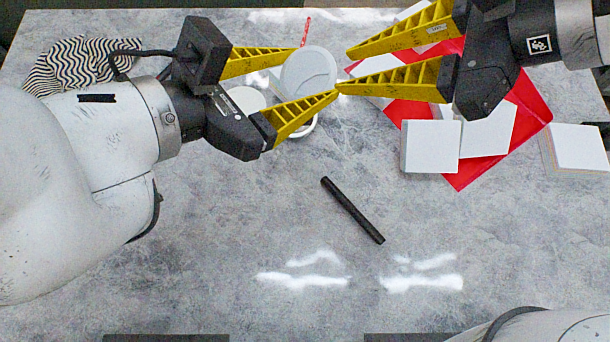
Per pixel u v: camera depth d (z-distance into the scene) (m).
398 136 0.708
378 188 0.663
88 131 0.269
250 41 0.808
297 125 0.390
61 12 0.845
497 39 0.274
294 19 0.836
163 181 0.667
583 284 0.593
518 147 0.699
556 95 0.750
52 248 0.192
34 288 0.193
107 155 0.276
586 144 0.656
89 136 0.269
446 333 0.520
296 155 0.690
